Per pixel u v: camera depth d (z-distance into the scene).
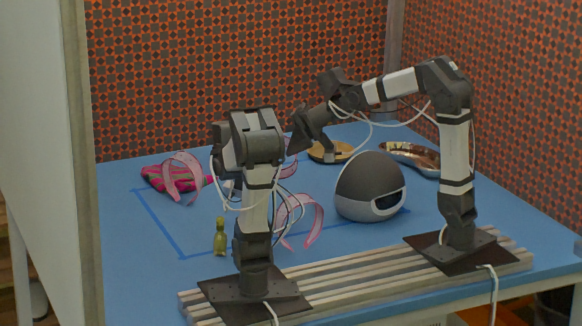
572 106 2.404
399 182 2.482
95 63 2.729
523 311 3.470
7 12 2.063
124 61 2.762
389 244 2.401
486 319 3.410
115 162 2.855
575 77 2.379
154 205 2.593
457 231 2.246
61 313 2.035
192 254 2.347
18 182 2.337
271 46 2.940
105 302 2.147
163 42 2.789
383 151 2.855
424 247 2.294
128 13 2.713
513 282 2.272
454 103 2.127
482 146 2.771
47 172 1.929
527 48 2.525
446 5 2.828
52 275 2.072
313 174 2.785
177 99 2.876
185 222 2.502
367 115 3.186
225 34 2.861
